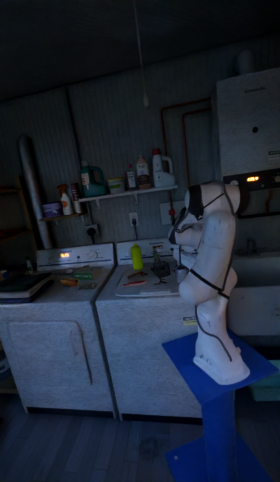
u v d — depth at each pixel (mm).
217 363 900
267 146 1413
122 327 1371
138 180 1726
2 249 2270
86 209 2009
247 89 1353
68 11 1039
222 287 893
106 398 1560
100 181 1779
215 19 1254
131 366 1438
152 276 1549
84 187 1790
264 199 1744
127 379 1471
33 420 1721
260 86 1338
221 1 1125
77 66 1516
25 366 1578
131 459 1387
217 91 1383
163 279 1457
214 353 920
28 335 1498
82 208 1924
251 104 1369
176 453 1370
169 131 1730
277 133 1386
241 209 821
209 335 931
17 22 1058
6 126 1932
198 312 963
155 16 1159
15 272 2128
